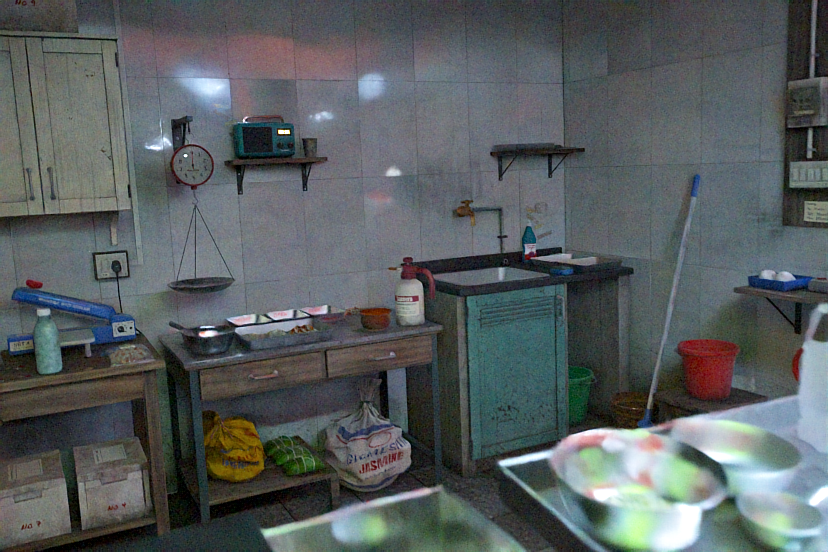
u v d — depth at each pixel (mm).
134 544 710
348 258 3663
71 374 2620
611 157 3847
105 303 3189
